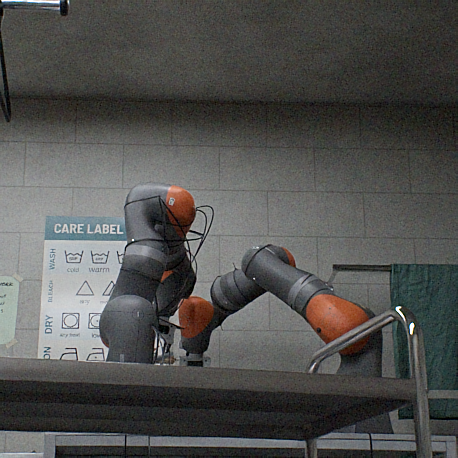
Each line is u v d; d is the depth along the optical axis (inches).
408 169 177.27
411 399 68.54
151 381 63.88
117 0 149.13
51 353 163.20
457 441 162.79
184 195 132.58
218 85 174.06
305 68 168.59
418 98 179.27
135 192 133.06
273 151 176.88
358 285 170.02
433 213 174.92
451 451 119.28
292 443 116.96
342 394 67.24
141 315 124.07
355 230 173.10
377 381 68.24
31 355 163.12
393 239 172.99
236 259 170.21
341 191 175.23
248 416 76.99
